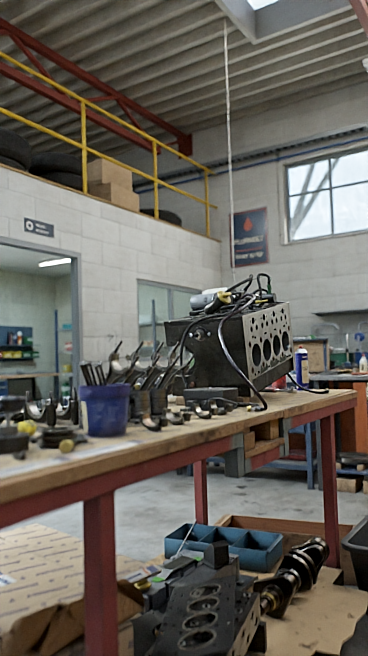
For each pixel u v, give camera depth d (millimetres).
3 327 8623
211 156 7973
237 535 2596
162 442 1257
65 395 8837
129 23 5567
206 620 1539
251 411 1848
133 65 6256
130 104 7016
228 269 7769
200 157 8075
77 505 4011
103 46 5847
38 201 4890
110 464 1097
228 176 7810
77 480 1017
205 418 1662
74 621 1276
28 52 5587
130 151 8800
